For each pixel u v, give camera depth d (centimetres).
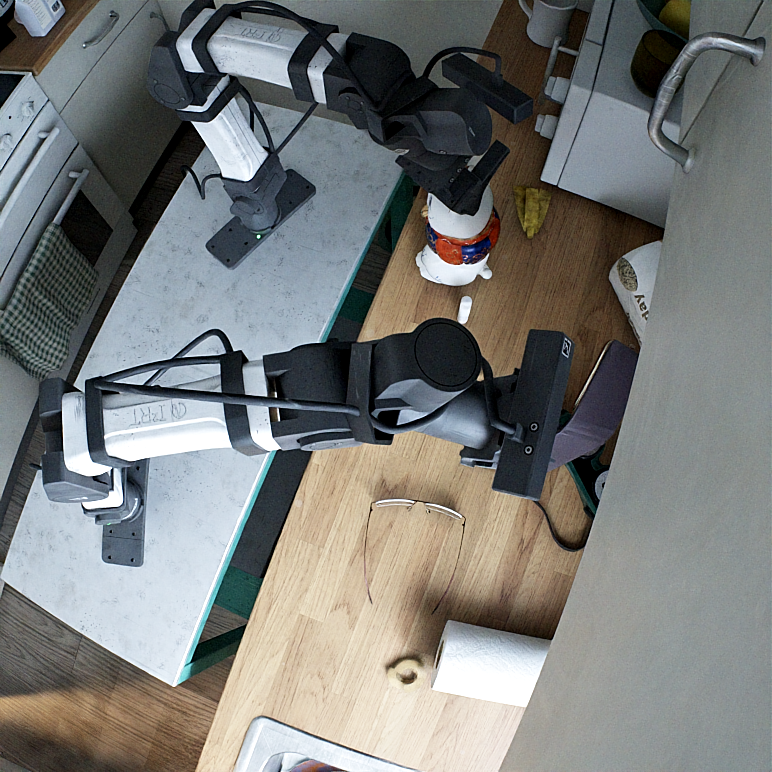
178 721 163.3
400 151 63.5
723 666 16.2
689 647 19.1
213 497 90.2
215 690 166.1
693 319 31.5
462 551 87.9
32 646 167.9
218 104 69.3
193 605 86.2
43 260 142.0
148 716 163.5
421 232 100.0
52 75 124.5
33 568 87.2
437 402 47.0
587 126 83.1
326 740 81.0
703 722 15.7
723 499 21.1
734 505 20.0
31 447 184.2
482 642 76.6
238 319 96.8
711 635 17.9
